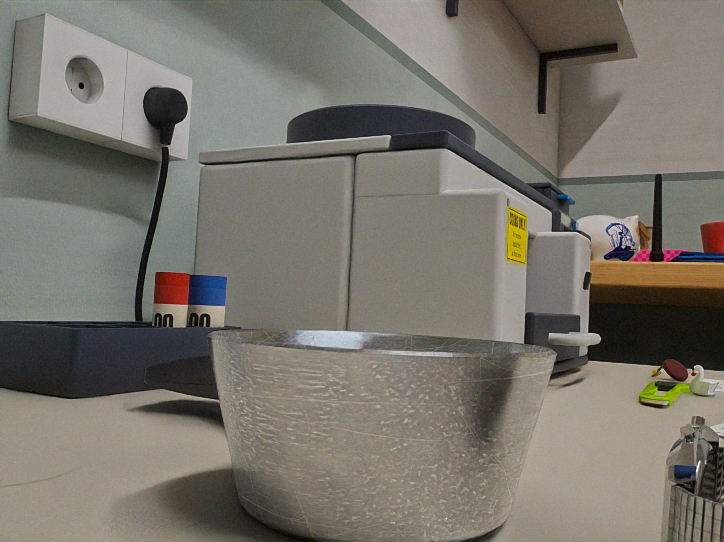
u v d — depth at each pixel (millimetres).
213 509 196
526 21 1822
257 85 845
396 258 519
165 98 628
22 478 219
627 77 2189
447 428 162
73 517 184
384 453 161
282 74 891
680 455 147
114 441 280
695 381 565
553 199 1080
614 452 308
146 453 262
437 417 161
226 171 606
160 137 642
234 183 600
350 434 161
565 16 1779
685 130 2095
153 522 183
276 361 164
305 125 662
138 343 424
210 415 353
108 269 649
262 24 852
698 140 2076
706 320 2029
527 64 1925
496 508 179
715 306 1895
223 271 599
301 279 559
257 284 580
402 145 524
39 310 585
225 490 217
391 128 628
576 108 2259
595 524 200
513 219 503
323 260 550
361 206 537
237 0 809
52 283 596
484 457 169
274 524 175
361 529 165
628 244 1245
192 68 744
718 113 2055
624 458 296
